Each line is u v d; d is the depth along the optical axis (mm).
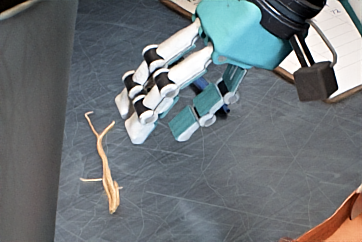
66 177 732
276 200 716
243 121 800
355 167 753
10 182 404
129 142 771
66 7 377
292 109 818
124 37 916
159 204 708
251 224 692
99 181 728
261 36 605
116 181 729
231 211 704
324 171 747
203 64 619
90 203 707
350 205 664
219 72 865
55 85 401
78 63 873
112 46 901
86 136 777
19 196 417
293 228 690
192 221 693
